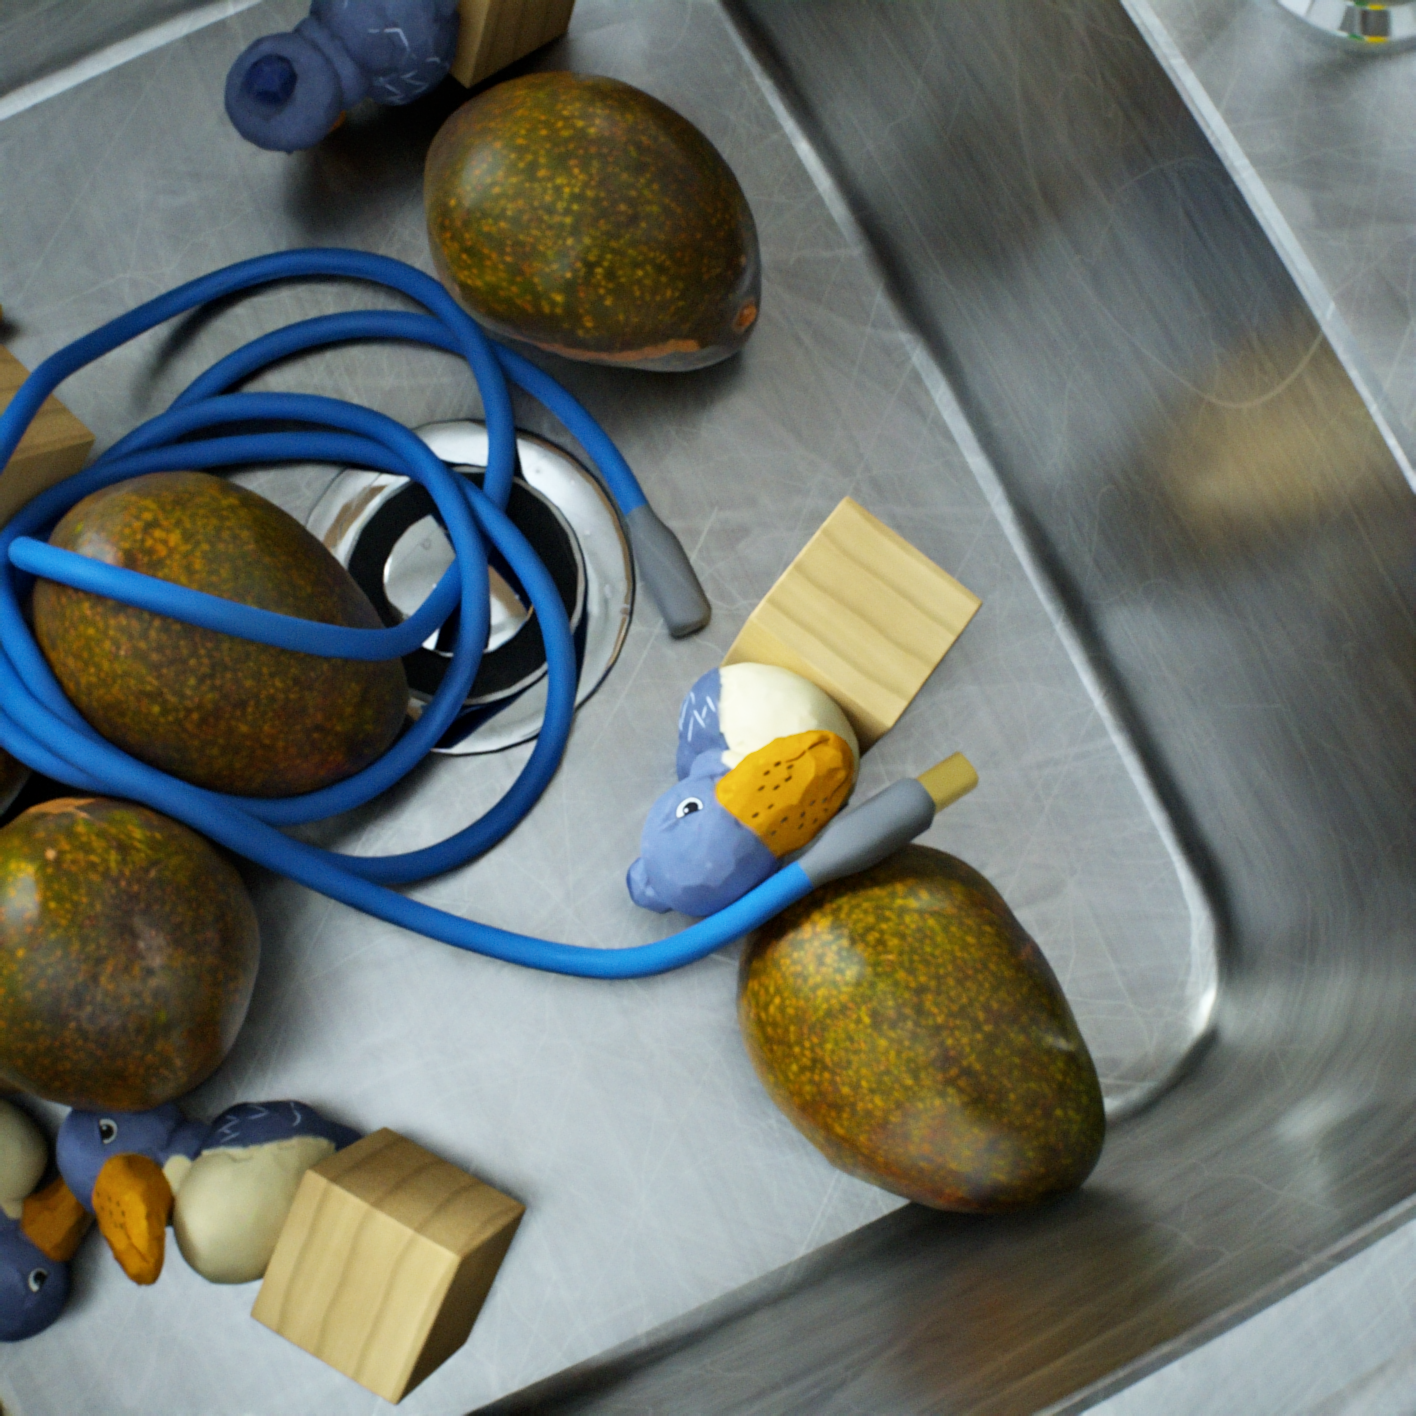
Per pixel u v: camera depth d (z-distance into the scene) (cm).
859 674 41.9
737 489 47.8
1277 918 42.4
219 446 46.5
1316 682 36.7
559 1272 43.4
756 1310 42.8
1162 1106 43.4
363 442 46.8
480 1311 42.1
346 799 43.1
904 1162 38.4
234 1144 39.4
